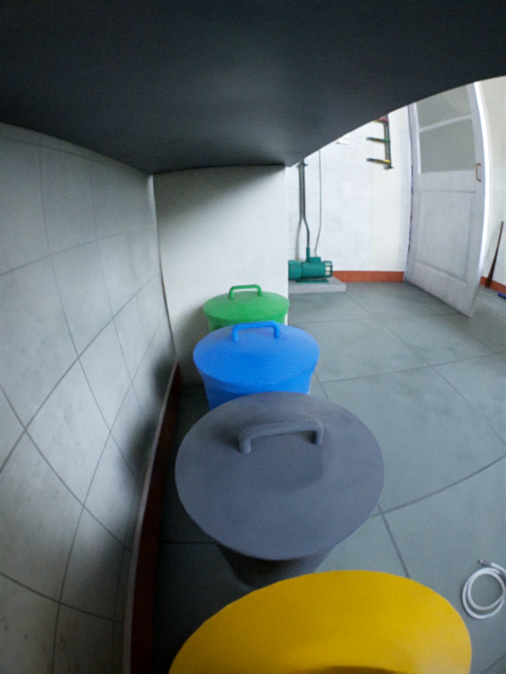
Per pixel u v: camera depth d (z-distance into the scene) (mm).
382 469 250
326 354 1184
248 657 89
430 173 1609
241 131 364
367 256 2193
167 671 184
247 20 84
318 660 80
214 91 204
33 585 117
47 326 262
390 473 603
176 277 826
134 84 156
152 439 615
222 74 167
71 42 62
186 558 436
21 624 65
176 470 268
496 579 230
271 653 91
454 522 420
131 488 435
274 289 877
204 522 211
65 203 283
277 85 195
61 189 267
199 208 735
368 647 81
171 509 551
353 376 1020
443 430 701
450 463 583
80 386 329
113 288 469
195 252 796
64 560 184
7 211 172
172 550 451
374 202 1968
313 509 211
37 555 147
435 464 594
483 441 615
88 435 329
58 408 268
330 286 1982
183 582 383
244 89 204
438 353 1126
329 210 1987
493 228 2056
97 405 372
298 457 261
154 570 393
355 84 172
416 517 468
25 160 178
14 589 90
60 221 278
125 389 495
